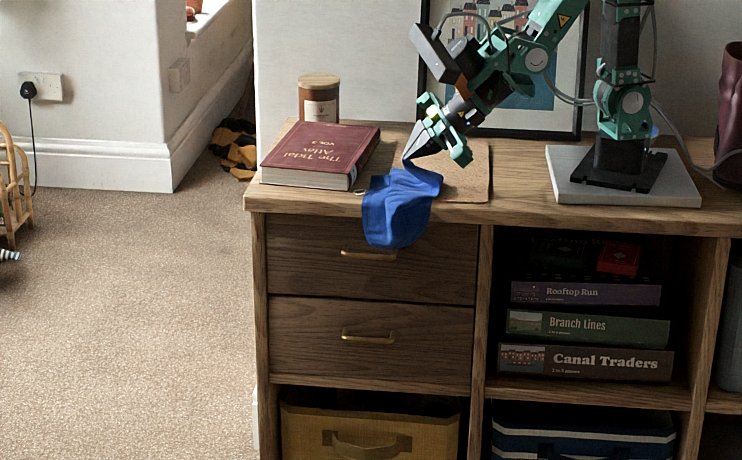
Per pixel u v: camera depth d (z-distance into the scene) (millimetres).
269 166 1872
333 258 1879
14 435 2573
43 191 3886
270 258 1892
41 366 2848
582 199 1823
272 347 1961
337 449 2031
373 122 2179
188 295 3208
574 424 1994
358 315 1917
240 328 3041
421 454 2040
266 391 1996
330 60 2183
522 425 2001
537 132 2094
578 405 2257
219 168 4102
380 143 2074
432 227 1838
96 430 2598
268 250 1886
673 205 1819
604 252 1976
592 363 1947
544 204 1826
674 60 2111
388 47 2160
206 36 4304
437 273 1870
